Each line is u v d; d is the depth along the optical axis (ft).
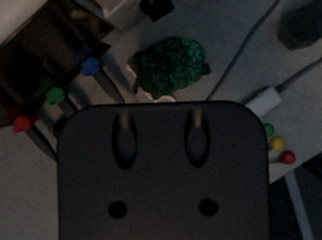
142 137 0.214
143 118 0.214
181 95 1.341
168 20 1.292
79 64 1.193
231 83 1.310
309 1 1.226
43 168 1.469
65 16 0.743
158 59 1.124
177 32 1.296
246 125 0.212
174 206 0.214
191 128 0.219
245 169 0.212
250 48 1.278
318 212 4.233
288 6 1.237
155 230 0.214
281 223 4.314
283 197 4.247
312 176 4.156
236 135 0.212
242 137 0.212
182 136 0.213
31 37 0.720
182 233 0.214
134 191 0.214
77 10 0.759
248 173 0.212
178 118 0.213
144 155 0.214
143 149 0.214
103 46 1.201
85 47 1.052
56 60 0.970
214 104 0.212
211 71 1.310
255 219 0.212
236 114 0.212
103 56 1.346
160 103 0.214
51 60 0.940
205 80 1.319
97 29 0.976
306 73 1.273
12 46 0.697
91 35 0.987
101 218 0.215
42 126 1.433
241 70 1.297
